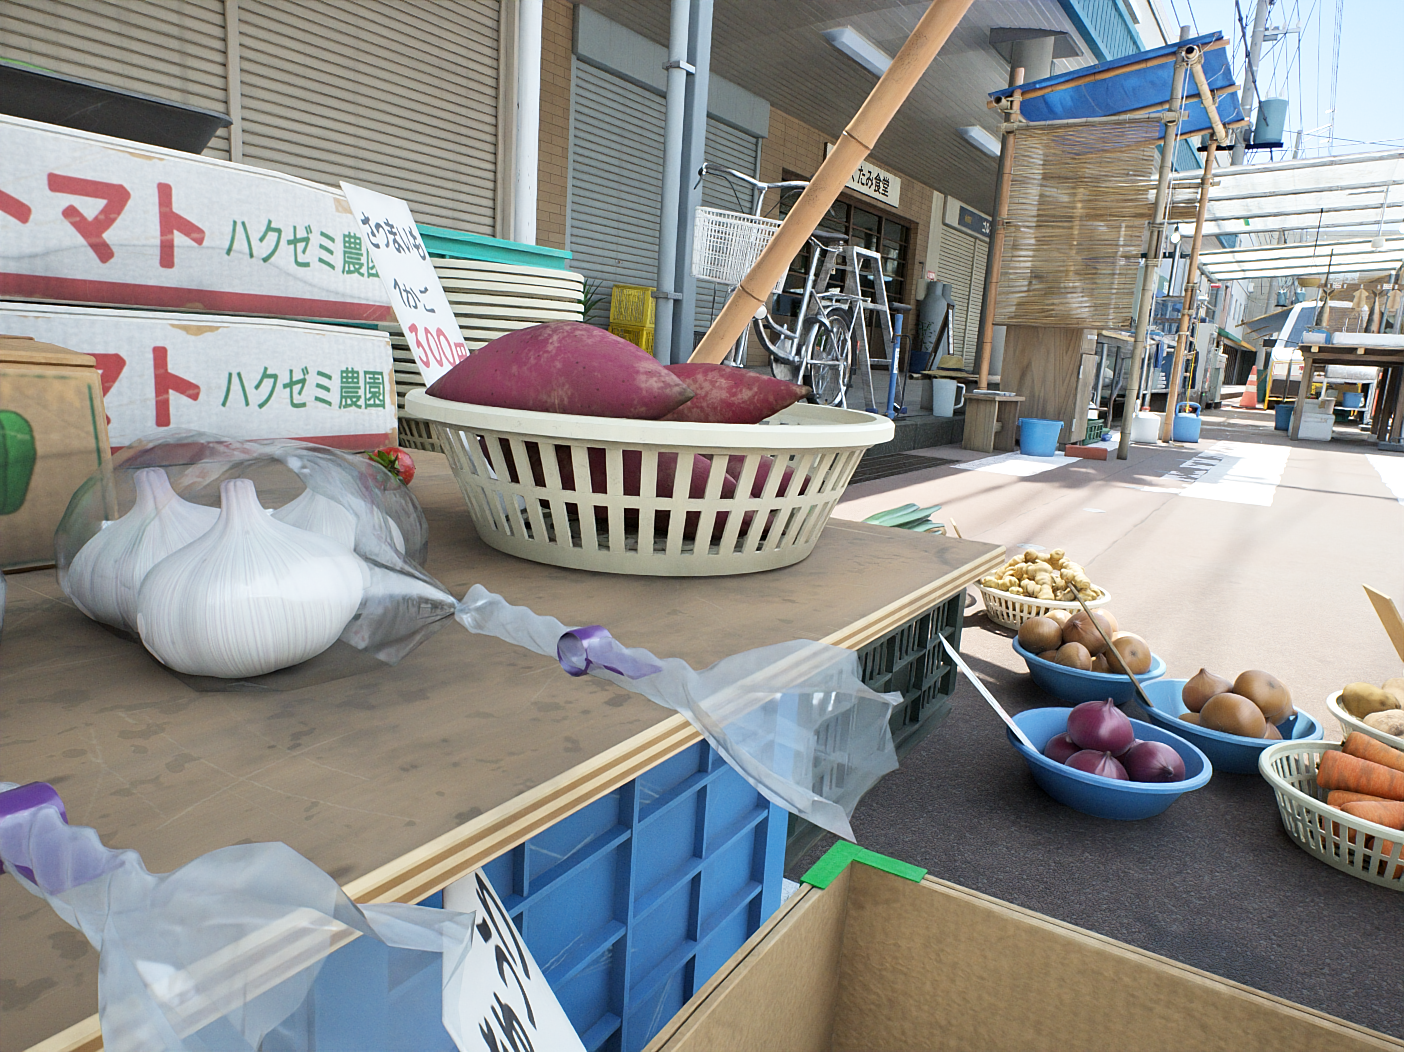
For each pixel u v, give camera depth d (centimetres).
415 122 585.5
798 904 43.1
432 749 22.5
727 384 47.0
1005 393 494.7
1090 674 126.2
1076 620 133.8
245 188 62.7
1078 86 510.8
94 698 24.2
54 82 56.2
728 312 207.0
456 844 18.9
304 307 67.9
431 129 595.8
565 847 42.1
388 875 17.5
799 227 196.4
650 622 33.9
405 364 103.1
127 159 56.1
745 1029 39.1
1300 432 804.6
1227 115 587.6
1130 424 501.4
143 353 58.6
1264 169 746.0
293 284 66.8
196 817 18.8
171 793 19.7
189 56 467.8
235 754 21.6
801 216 195.4
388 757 21.9
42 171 52.5
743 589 39.3
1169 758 97.2
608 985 47.1
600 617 34.1
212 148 484.5
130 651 27.7
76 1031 13.1
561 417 35.7
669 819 49.9
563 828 41.8
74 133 53.7
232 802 19.5
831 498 43.1
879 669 100.8
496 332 101.7
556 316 105.5
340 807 19.5
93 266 55.6
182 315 60.4
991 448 494.9
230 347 63.3
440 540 44.9
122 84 444.2
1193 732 109.2
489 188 644.3
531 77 259.2
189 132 63.4
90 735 22.1
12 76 54.6
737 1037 38.5
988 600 168.9
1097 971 41.7
